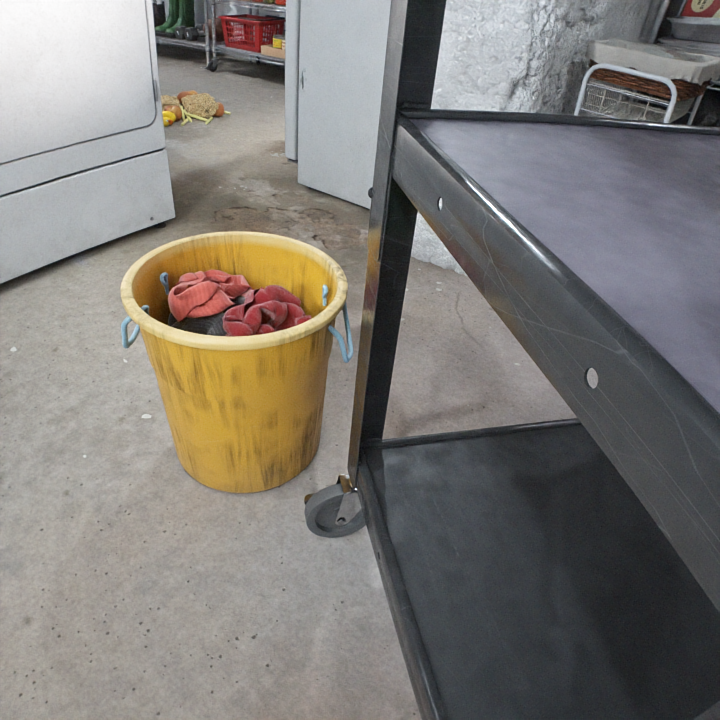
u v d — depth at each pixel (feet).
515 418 3.900
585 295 0.846
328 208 6.633
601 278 0.954
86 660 2.379
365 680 2.436
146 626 2.539
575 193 1.294
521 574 2.216
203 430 2.822
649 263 1.021
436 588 2.138
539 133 1.717
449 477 2.590
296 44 6.076
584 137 1.735
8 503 2.992
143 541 2.897
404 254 2.081
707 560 0.625
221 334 2.755
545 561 2.273
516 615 2.074
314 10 5.716
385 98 1.655
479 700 1.816
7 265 4.555
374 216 1.879
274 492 3.217
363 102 5.918
